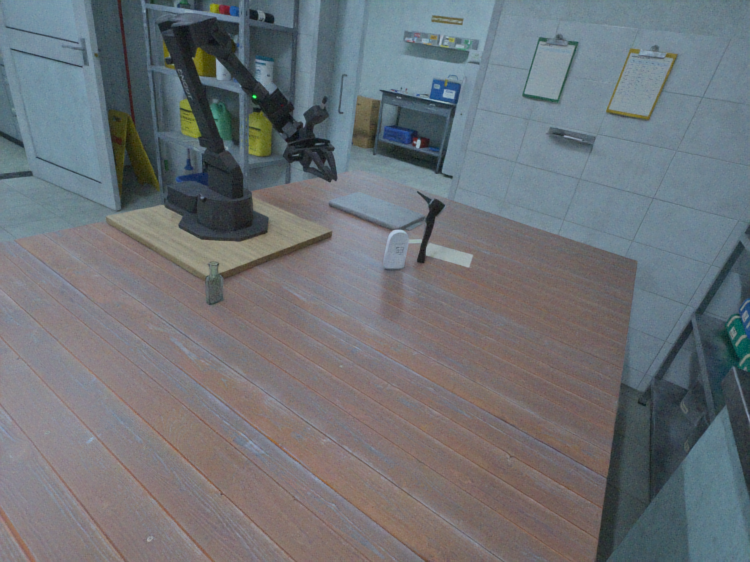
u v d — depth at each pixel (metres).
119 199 2.854
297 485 0.462
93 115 2.599
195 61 2.439
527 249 1.235
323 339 0.701
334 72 2.536
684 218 1.674
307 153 0.981
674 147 1.618
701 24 1.469
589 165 1.798
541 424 0.604
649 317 1.862
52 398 0.513
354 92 2.506
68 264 0.783
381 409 0.581
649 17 1.539
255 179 2.982
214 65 2.498
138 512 0.411
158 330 0.656
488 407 0.618
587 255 1.270
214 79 2.421
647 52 1.554
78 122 2.717
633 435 1.716
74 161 2.897
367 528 0.432
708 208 1.621
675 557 0.610
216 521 0.415
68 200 2.907
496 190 2.054
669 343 1.852
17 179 3.098
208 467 0.464
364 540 0.421
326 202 1.331
